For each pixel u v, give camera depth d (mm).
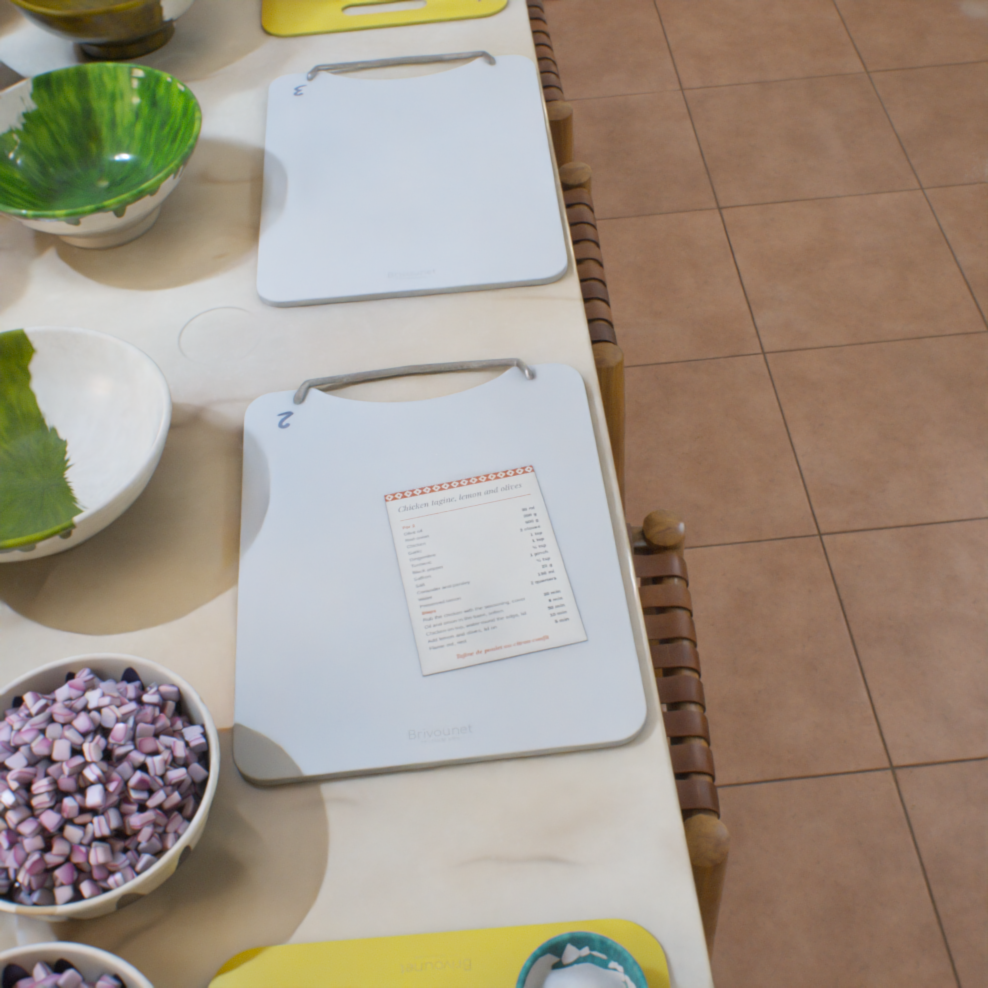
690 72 2861
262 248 1070
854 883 1693
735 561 2025
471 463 913
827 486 2110
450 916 717
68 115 1123
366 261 1054
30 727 708
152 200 1033
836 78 2820
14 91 1100
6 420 925
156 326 1028
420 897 724
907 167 2617
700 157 2669
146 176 1115
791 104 2769
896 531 2047
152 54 1275
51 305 1050
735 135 2710
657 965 690
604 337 1390
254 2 1327
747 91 2806
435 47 1260
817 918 1666
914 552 2020
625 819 748
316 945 706
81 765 686
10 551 801
